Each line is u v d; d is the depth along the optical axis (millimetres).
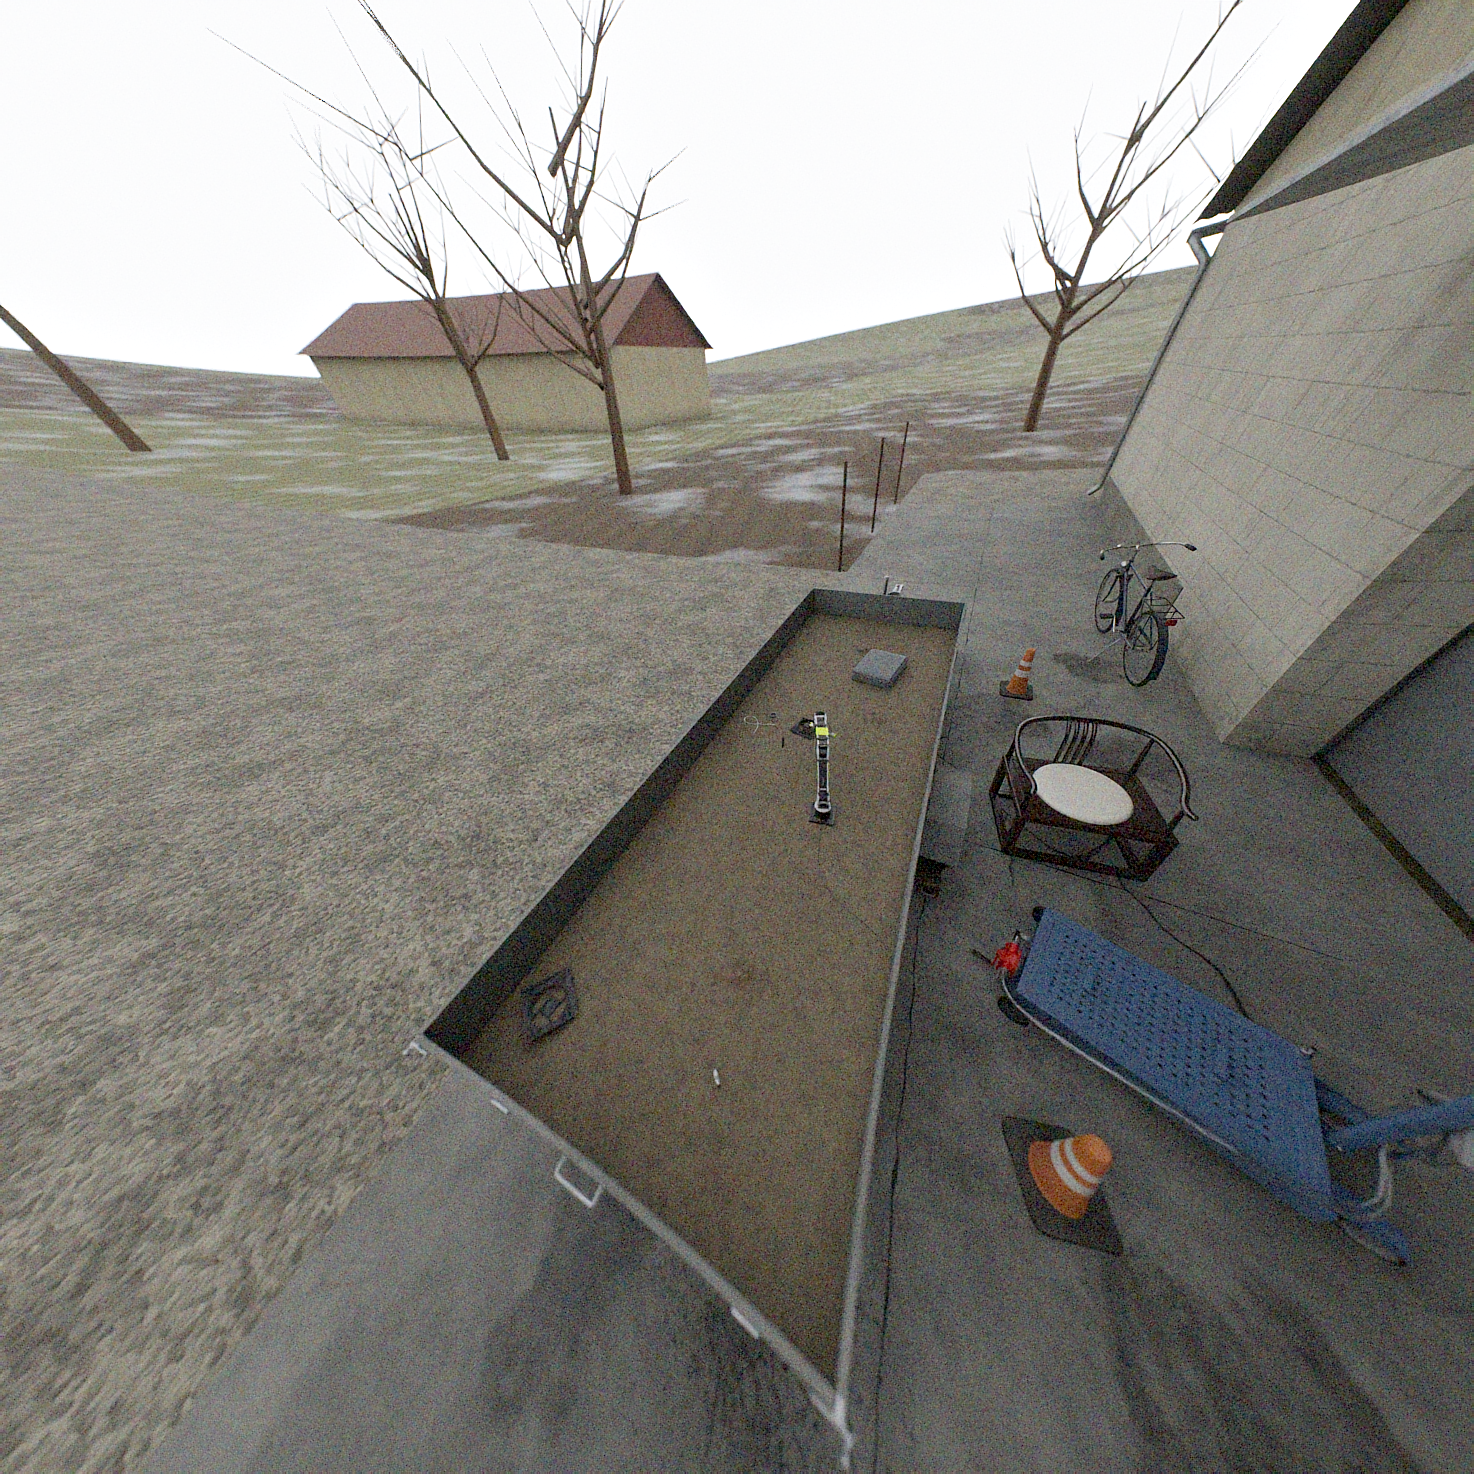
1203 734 3682
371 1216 1904
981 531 8271
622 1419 1550
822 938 2023
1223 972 2360
